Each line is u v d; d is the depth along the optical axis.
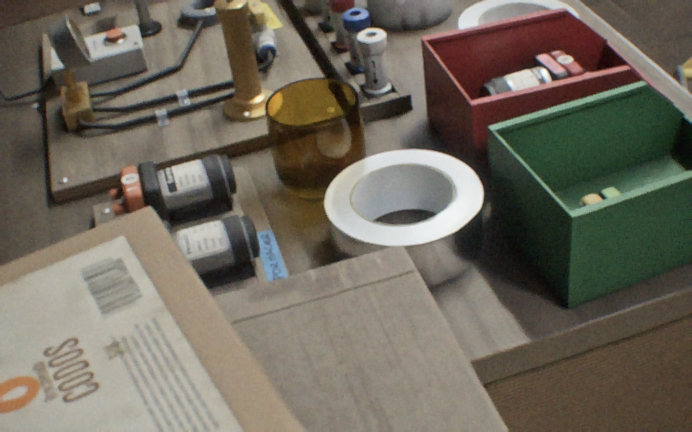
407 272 0.460
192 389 0.305
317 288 0.458
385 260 0.468
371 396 0.400
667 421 0.782
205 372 0.311
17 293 0.353
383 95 0.906
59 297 0.349
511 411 0.706
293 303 0.452
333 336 0.431
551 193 0.648
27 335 0.334
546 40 0.875
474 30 0.845
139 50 0.988
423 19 1.032
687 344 0.726
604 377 0.717
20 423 0.301
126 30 1.019
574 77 0.762
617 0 2.768
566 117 0.738
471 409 0.388
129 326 0.332
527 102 0.758
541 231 0.682
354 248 0.707
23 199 0.870
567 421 0.736
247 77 0.888
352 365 0.416
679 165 0.788
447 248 0.696
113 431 0.294
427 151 0.773
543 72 0.845
